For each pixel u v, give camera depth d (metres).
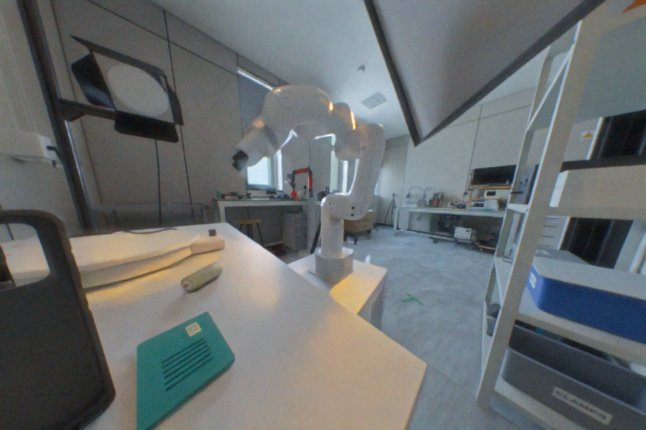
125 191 1.563
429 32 0.249
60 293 0.096
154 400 0.115
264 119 0.308
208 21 1.658
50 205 0.943
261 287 0.271
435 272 1.870
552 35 0.123
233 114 2.085
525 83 2.467
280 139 0.335
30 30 0.480
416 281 1.657
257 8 1.539
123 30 1.416
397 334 1.000
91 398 0.111
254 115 2.329
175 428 0.105
